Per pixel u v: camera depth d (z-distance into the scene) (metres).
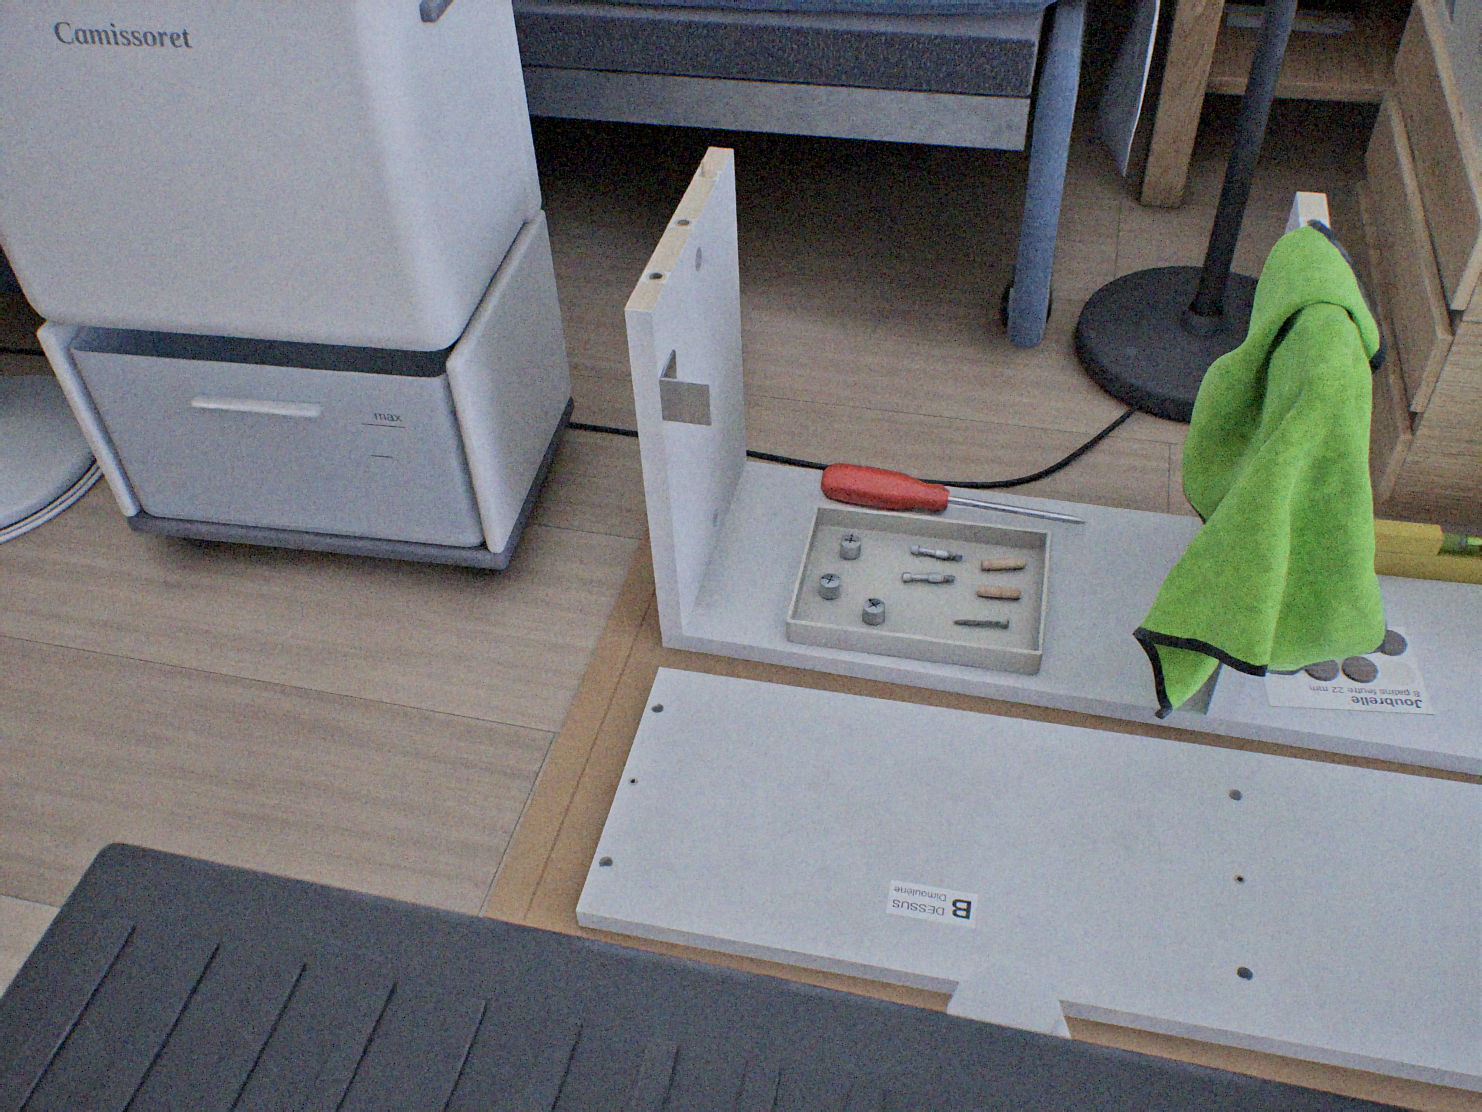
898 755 0.836
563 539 1.022
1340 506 0.698
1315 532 0.717
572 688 0.914
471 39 0.787
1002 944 0.740
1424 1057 0.683
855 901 0.763
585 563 1.002
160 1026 0.238
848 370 1.158
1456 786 0.799
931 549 0.953
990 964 0.263
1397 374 0.997
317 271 0.786
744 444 1.031
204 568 1.018
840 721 0.857
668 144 1.469
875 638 0.885
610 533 1.024
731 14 0.962
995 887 0.765
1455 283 0.868
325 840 0.835
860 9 0.931
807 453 1.081
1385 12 1.349
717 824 0.805
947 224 1.321
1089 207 1.331
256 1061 0.233
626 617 0.954
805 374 1.157
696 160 1.440
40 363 1.225
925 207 1.347
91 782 0.876
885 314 1.216
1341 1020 0.699
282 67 0.697
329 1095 0.227
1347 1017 0.700
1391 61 1.271
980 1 0.911
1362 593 0.729
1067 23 0.943
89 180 0.771
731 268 0.905
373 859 0.823
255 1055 0.233
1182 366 1.091
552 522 1.036
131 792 0.869
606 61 0.993
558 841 0.821
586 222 1.358
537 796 0.846
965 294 1.232
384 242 0.762
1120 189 1.353
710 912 0.763
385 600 0.984
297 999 0.242
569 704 0.904
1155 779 0.813
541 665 0.931
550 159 1.457
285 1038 0.236
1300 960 0.724
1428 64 1.011
